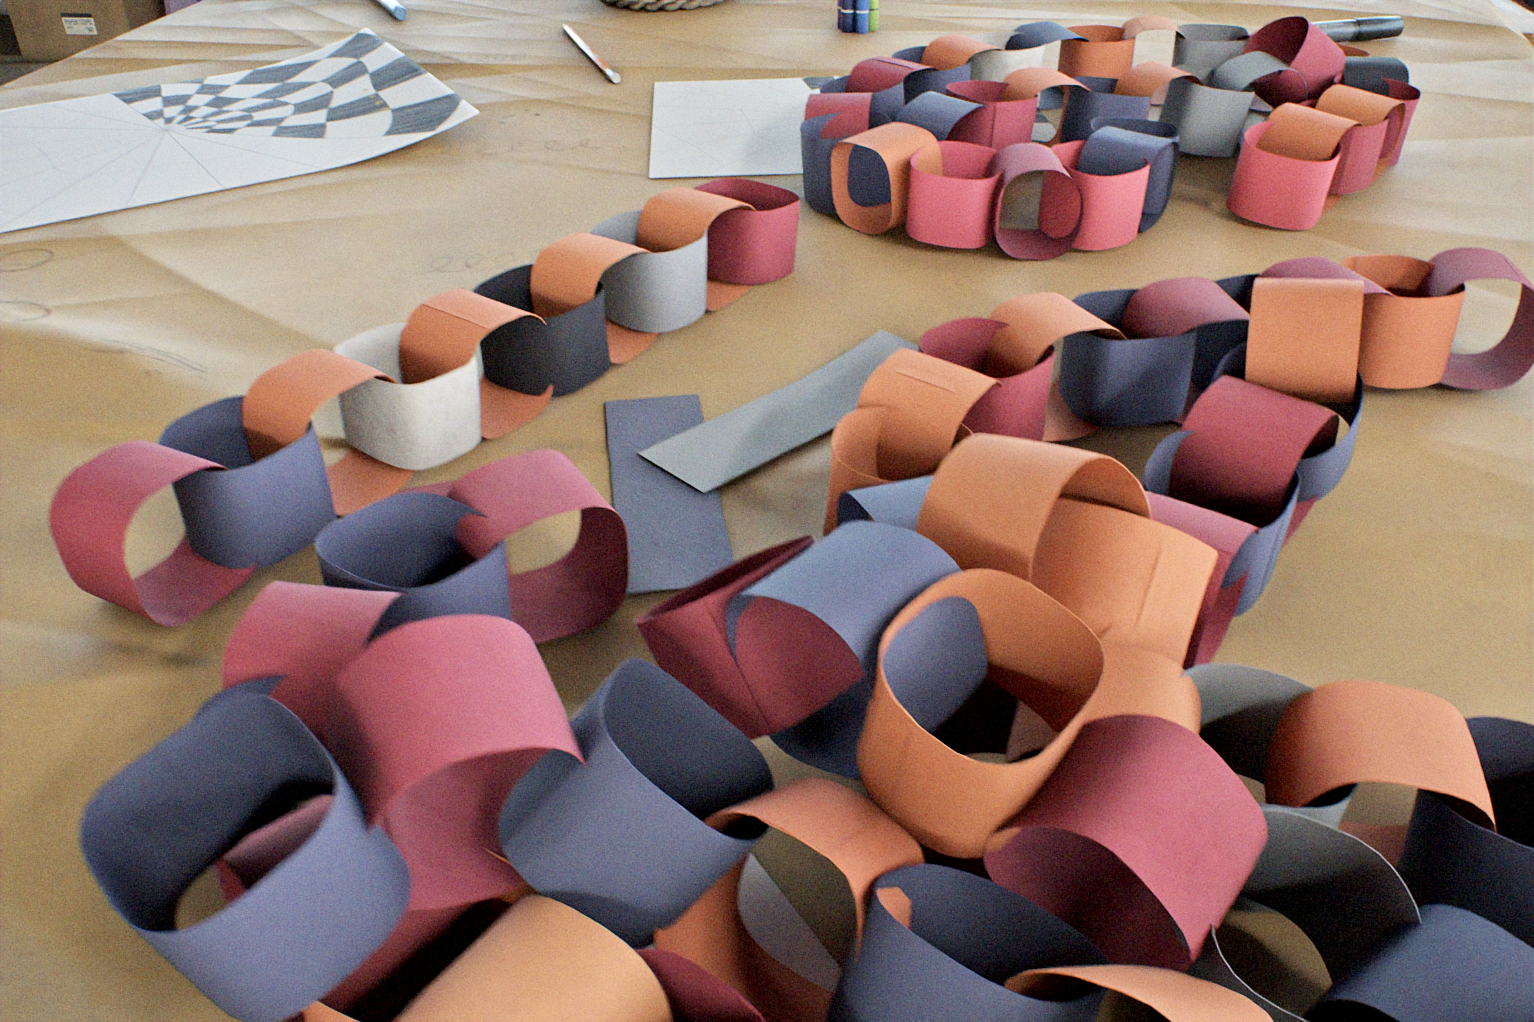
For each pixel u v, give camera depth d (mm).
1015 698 377
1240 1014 255
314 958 264
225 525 459
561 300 591
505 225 759
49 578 477
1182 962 286
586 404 580
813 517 504
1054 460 345
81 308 673
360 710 282
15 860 365
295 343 635
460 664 285
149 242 747
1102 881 323
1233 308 539
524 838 293
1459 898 318
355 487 522
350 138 889
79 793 387
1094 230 701
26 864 364
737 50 1076
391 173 838
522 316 553
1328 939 320
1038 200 782
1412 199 778
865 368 597
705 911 319
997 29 1123
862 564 320
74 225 772
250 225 766
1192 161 837
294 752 297
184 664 436
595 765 284
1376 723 331
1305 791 325
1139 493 361
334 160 856
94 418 573
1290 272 562
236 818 298
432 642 288
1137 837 275
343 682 290
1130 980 257
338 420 571
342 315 661
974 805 292
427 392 506
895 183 708
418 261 717
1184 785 284
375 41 1044
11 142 904
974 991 256
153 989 330
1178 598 369
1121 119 771
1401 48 1063
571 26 1152
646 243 649
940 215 699
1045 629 319
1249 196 732
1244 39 922
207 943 244
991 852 311
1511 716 406
